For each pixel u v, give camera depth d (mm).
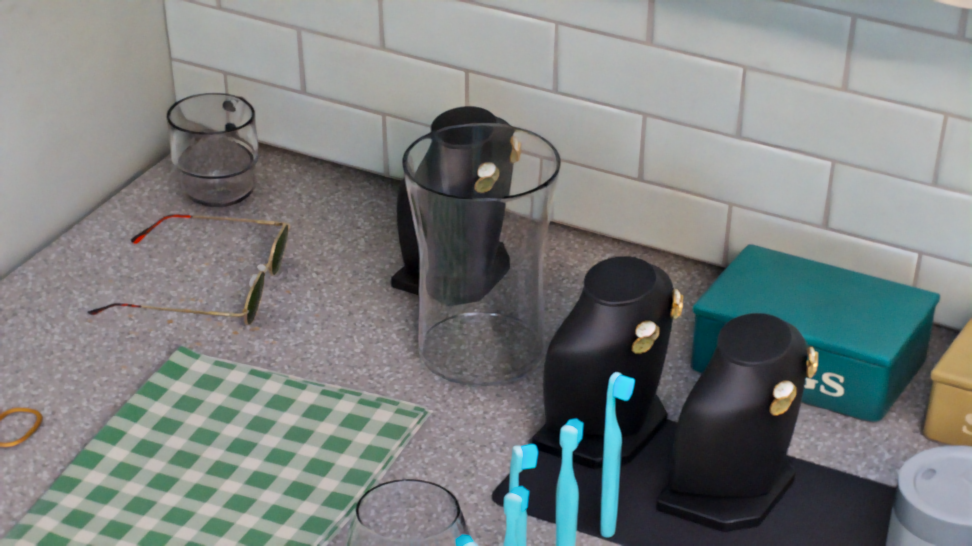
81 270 1939
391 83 1968
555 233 1984
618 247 1967
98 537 1664
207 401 1790
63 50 1929
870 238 1845
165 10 2035
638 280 1655
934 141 1753
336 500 1695
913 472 1571
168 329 1873
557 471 1728
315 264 1946
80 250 1962
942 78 1713
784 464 1718
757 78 1789
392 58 1949
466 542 1430
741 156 1847
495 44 1886
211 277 1931
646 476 1724
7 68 1871
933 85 1720
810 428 1773
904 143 1766
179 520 1679
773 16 1744
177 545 1658
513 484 1521
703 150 1861
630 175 1914
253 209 2013
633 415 1719
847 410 1779
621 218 1950
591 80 1865
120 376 1823
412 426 1763
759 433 1607
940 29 1686
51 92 1936
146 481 1714
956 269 1824
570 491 1556
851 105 1765
